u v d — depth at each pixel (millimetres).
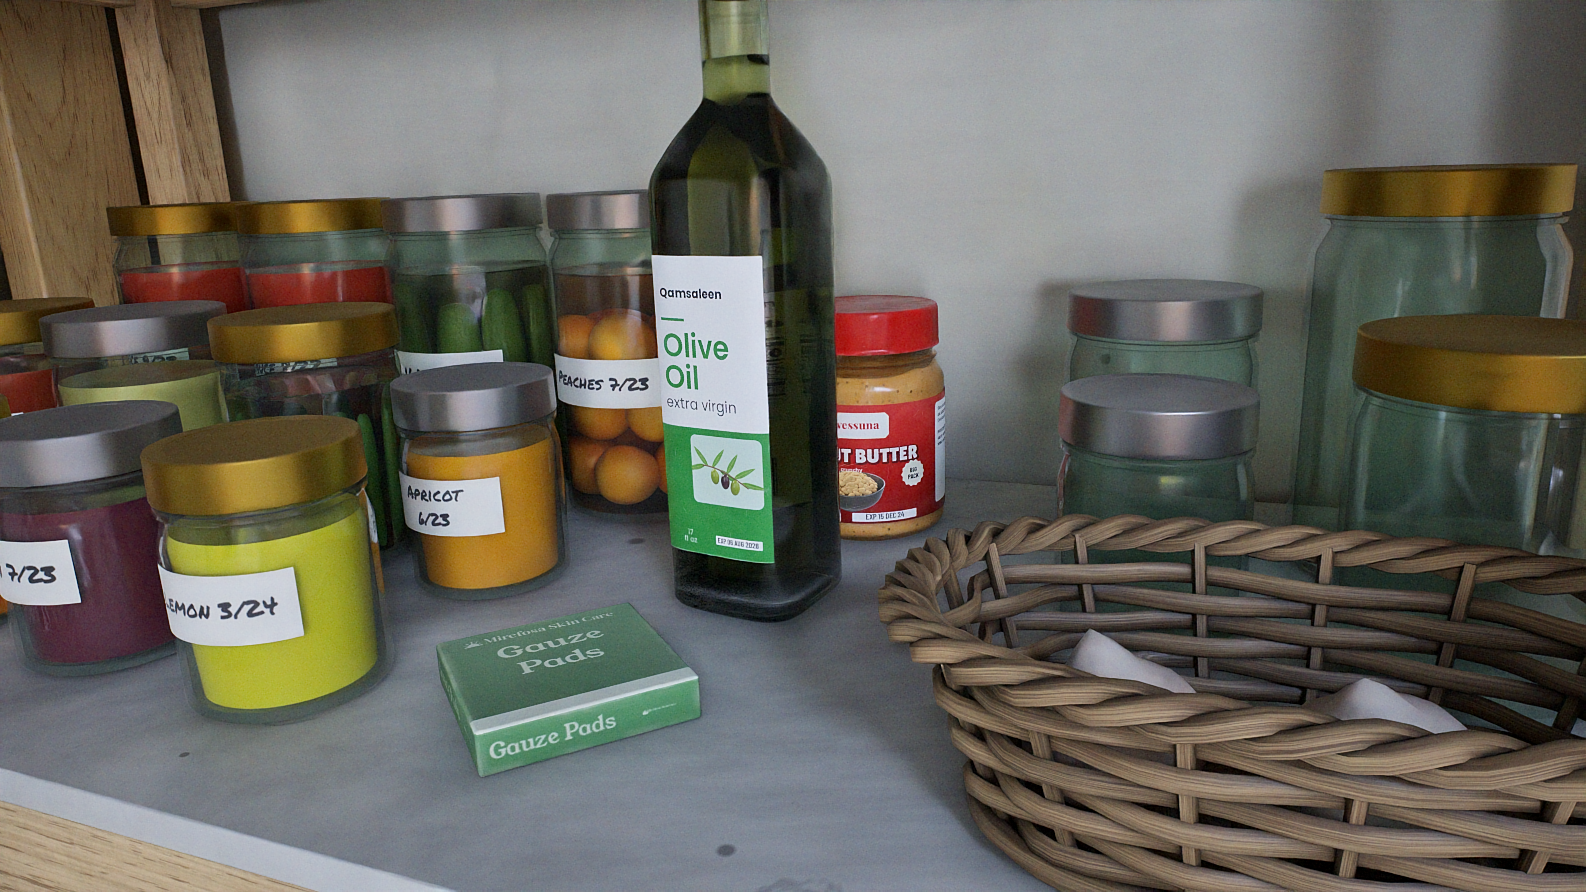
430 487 457
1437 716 264
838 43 615
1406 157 524
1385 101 522
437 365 585
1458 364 318
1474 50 503
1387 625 310
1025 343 617
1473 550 300
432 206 565
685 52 651
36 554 396
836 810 310
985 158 600
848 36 611
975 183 605
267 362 478
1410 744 207
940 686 279
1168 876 246
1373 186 413
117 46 823
